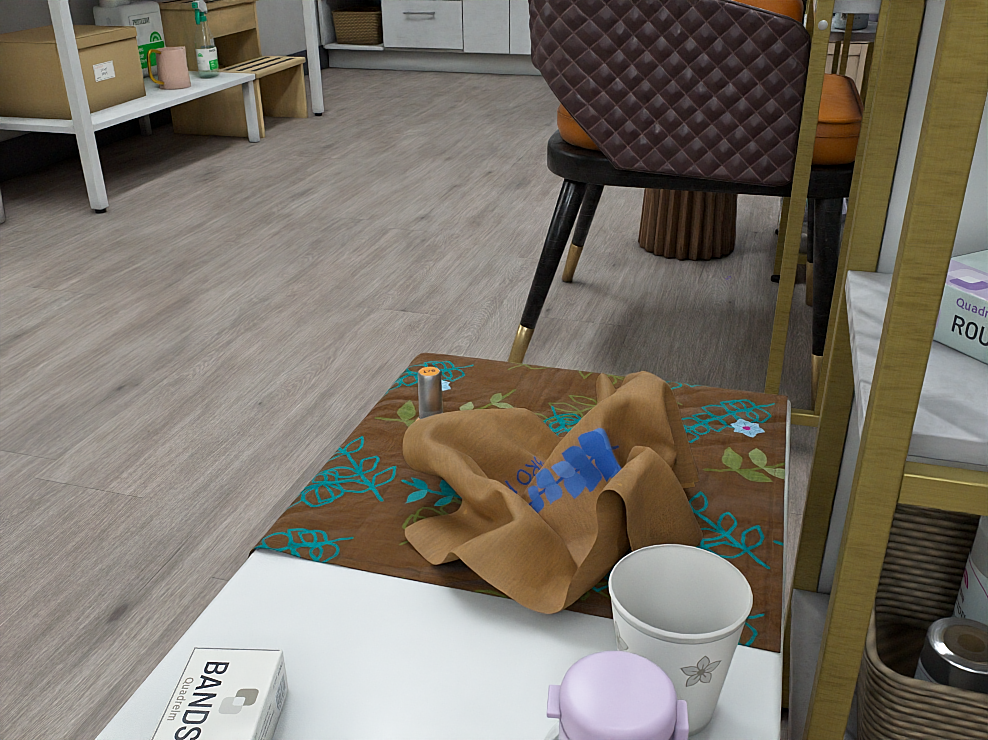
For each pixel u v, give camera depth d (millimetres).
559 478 642
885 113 680
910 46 657
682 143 1359
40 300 1969
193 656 503
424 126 3467
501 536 580
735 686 519
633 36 1309
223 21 3301
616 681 381
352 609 579
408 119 3583
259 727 466
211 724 461
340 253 2215
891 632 819
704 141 1348
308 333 1803
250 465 1380
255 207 2559
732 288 1991
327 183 2772
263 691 480
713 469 716
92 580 1148
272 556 627
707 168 1365
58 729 940
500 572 571
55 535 1231
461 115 3640
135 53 2754
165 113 3535
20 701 973
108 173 2904
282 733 493
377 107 3801
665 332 1791
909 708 620
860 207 714
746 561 616
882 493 509
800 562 867
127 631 1066
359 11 4843
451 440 664
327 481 700
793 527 1231
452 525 644
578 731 367
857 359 595
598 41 1325
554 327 1817
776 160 1332
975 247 708
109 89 2657
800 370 1641
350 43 4639
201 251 2238
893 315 466
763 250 2205
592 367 1660
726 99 1311
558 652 544
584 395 825
